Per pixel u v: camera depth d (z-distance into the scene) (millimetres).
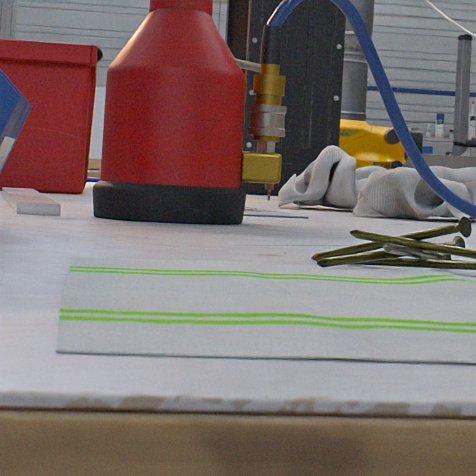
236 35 2268
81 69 1582
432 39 11902
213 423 244
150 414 242
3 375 254
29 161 1567
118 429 240
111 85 972
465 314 406
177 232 821
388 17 11836
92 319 344
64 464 238
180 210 944
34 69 1572
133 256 592
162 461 242
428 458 250
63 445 238
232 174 976
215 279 479
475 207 1087
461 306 429
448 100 11910
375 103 11793
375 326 358
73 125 1578
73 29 11339
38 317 349
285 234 868
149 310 372
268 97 1002
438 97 11894
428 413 251
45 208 970
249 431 245
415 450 250
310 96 2126
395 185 1288
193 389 250
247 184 2097
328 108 2134
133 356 288
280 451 245
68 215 983
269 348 304
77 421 239
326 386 261
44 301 388
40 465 238
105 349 290
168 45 962
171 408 242
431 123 11887
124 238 727
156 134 948
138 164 950
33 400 238
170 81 950
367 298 441
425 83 11877
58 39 11309
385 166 1871
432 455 251
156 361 283
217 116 962
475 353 314
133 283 450
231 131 974
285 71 2119
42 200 1035
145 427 241
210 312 373
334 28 2140
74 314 353
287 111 2118
